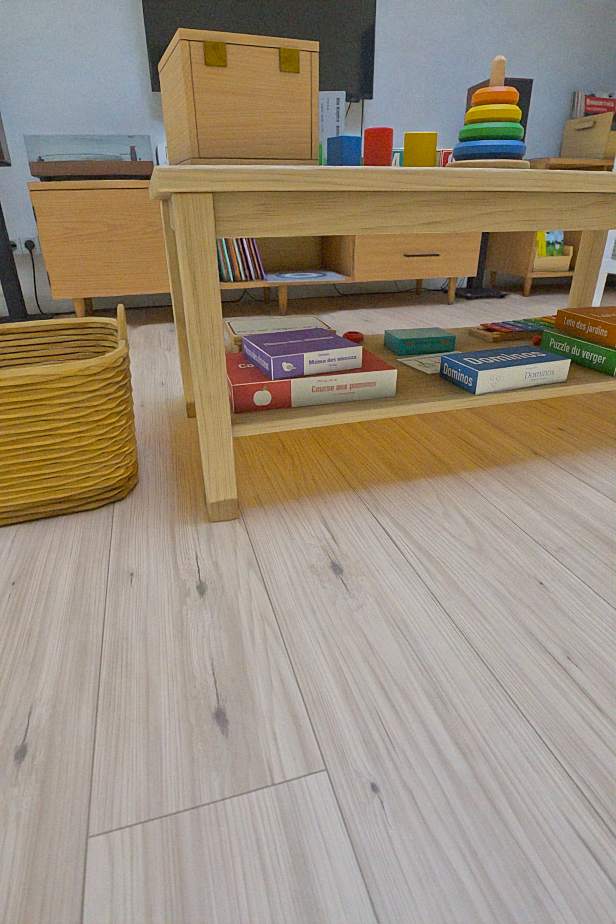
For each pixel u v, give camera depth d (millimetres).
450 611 584
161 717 466
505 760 424
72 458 732
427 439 1013
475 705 473
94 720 463
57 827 381
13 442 691
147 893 342
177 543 710
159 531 737
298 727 456
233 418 731
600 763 419
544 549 686
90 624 572
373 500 807
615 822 378
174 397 1257
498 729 450
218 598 609
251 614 584
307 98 584
